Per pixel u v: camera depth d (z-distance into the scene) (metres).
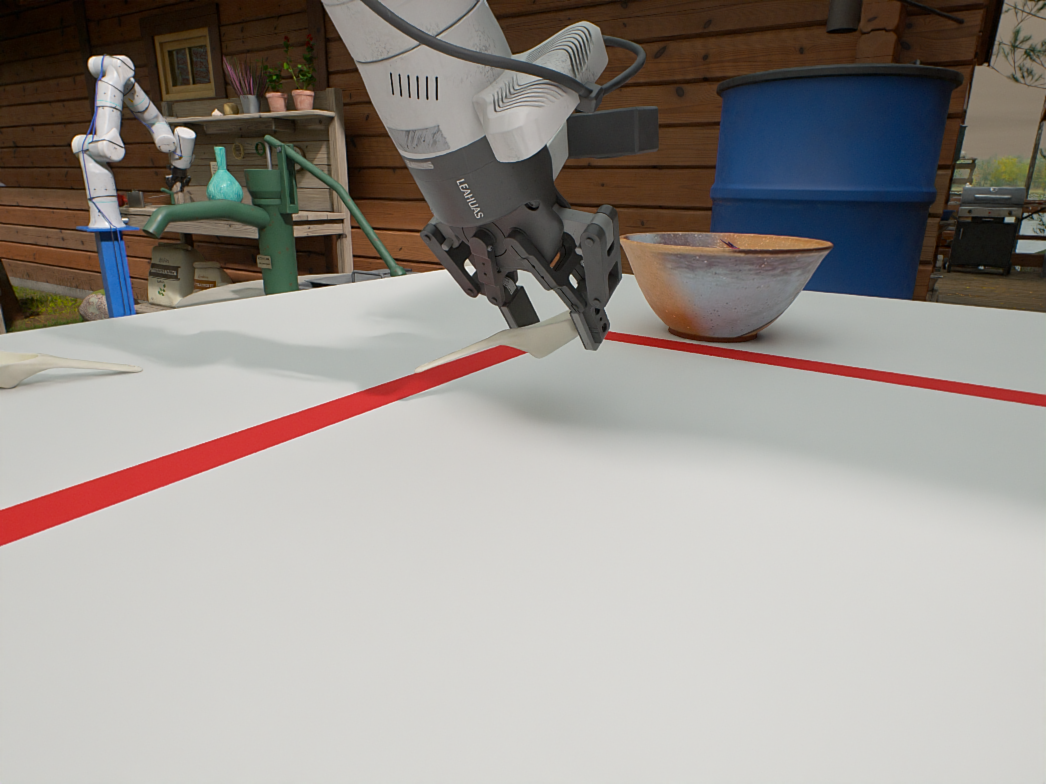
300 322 0.734
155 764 0.178
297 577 0.263
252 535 0.294
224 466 0.364
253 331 0.688
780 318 0.793
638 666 0.217
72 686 0.205
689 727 0.193
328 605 0.246
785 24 2.460
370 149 3.649
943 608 0.249
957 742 0.189
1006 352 0.642
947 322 0.782
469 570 0.270
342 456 0.379
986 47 6.222
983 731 0.193
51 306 5.392
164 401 0.469
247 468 0.362
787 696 0.205
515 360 0.589
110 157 3.123
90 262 5.535
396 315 0.780
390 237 3.730
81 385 0.502
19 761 0.179
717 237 0.770
